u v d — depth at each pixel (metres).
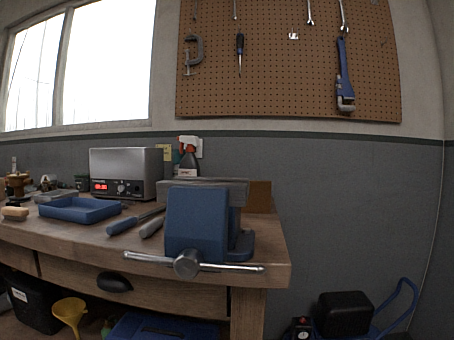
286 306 1.051
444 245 0.824
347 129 0.941
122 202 0.799
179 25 0.979
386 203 0.940
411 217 0.924
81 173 1.061
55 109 1.200
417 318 0.906
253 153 1.009
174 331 0.754
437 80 0.842
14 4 1.156
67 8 1.137
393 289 0.963
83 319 0.978
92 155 0.847
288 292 1.043
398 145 0.908
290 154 0.987
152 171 0.862
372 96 0.887
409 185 0.915
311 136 0.966
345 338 0.793
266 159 1.003
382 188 0.937
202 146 1.034
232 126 1.012
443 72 0.811
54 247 0.449
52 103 1.201
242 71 0.960
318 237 1.000
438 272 0.832
